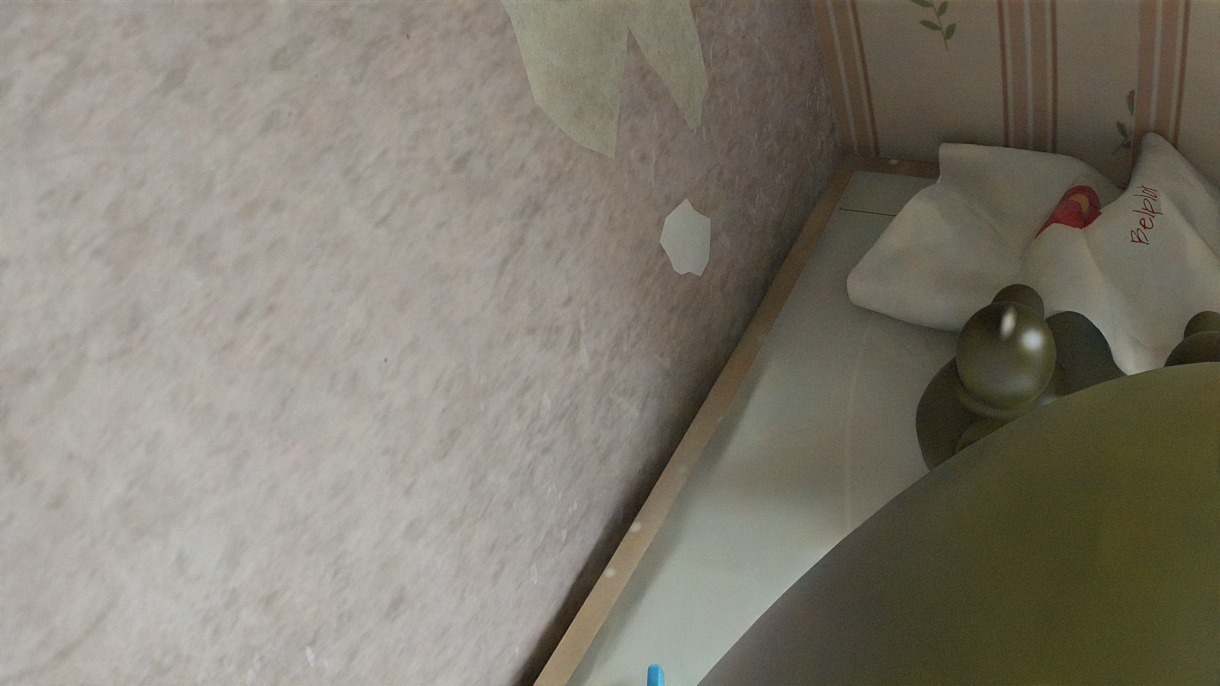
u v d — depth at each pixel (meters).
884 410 0.384
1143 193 0.356
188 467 0.206
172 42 0.178
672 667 0.326
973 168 0.465
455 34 0.261
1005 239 0.433
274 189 0.216
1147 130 0.429
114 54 0.165
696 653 0.327
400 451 0.277
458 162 0.275
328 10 0.217
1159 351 0.346
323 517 0.251
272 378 0.227
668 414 0.433
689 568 0.358
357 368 0.254
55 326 0.166
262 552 0.232
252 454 0.224
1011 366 0.287
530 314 0.324
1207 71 0.376
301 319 0.232
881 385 0.395
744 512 0.370
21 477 0.162
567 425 0.358
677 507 0.383
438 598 0.305
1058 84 0.444
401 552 0.284
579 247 0.343
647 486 0.429
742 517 0.368
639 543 0.376
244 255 0.211
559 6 0.301
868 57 0.507
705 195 0.425
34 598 0.166
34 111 0.151
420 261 0.269
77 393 0.174
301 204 0.225
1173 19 0.368
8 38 0.140
